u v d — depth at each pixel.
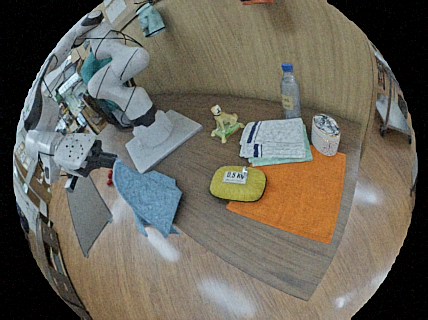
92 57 0.561
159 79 0.983
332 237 0.289
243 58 0.564
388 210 0.712
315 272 0.258
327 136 0.371
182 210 0.461
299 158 0.433
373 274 0.497
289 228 0.342
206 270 1.006
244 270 0.317
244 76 0.637
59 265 1.141
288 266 0.291
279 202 0.388
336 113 0.490
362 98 0.360
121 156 0.750
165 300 0.911
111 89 0.464
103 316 0.794
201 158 0.561
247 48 0.514
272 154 0.456
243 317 0.723
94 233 1.489
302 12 0.263
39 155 0.236
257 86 0.642
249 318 0.708
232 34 0.490
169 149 0.622
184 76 0.840
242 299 0.812
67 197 2.209
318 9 0.207
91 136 0.329
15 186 0.915
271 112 0.601
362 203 0.879
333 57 0.335
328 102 0.483
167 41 0.669
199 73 0.764
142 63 0.459
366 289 0.448
